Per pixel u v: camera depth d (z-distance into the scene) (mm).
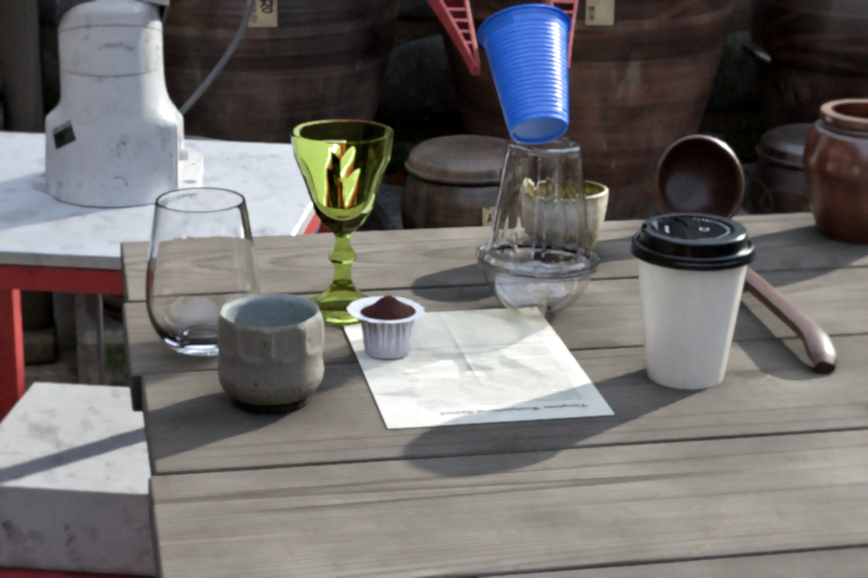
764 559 1179
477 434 1356
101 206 2047
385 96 3786
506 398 1419
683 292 1409
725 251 1402
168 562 1163
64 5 2007
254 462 1304
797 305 1632
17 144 2294
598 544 1195
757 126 3982
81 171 2050
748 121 3974
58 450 2171
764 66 3546
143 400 1425
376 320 1471
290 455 1316
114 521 2079
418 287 1664
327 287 1656
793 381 1463
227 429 1358
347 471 1293
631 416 1392
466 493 1263
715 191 1837
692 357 1431
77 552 2096
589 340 1543
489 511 1238
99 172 2044
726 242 1400
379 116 3806
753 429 1373
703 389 1445
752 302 1638
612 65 3221
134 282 1661
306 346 1369
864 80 3409
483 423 1375
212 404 1401
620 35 3198
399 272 1699
